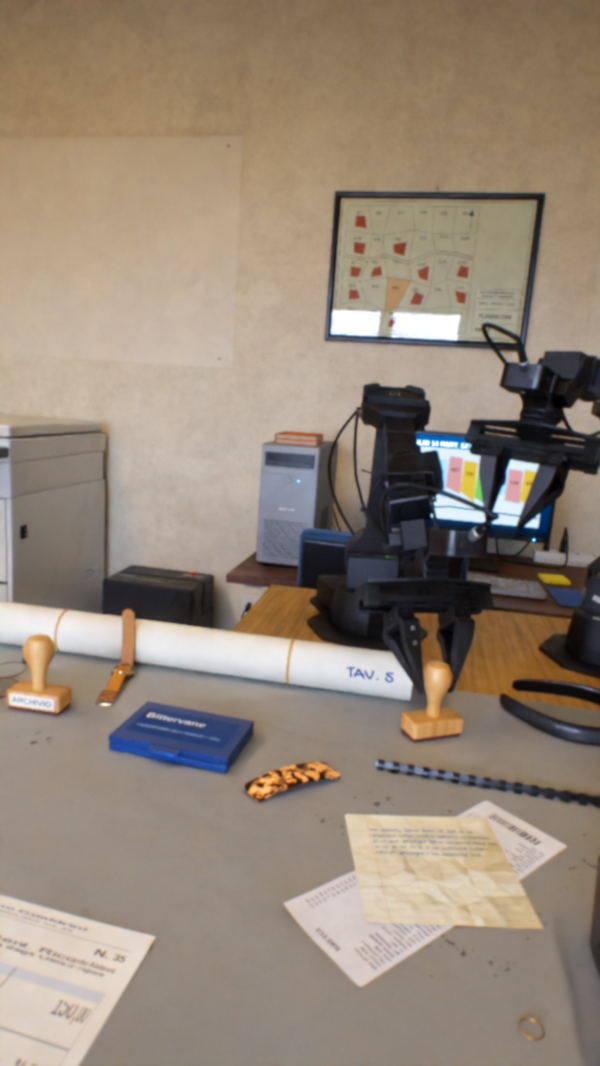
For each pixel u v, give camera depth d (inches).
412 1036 14.65
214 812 22.02
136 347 103.04
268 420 100.90
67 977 15.51
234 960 16.31
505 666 43.70
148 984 15.49
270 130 93.51
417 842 21.12
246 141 94.41
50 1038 14.04
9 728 26.43
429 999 15.60
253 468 102.71
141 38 94.80
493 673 42.38
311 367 98.20
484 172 89.03
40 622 33.64
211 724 26.56
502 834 21.86
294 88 91.91
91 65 96.86
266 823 21.63
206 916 17.62
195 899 18.18
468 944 17.29
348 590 47.02
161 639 32.53
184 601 95.01
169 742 25.01
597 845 21.67
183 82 94.71
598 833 22.30
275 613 51.25
